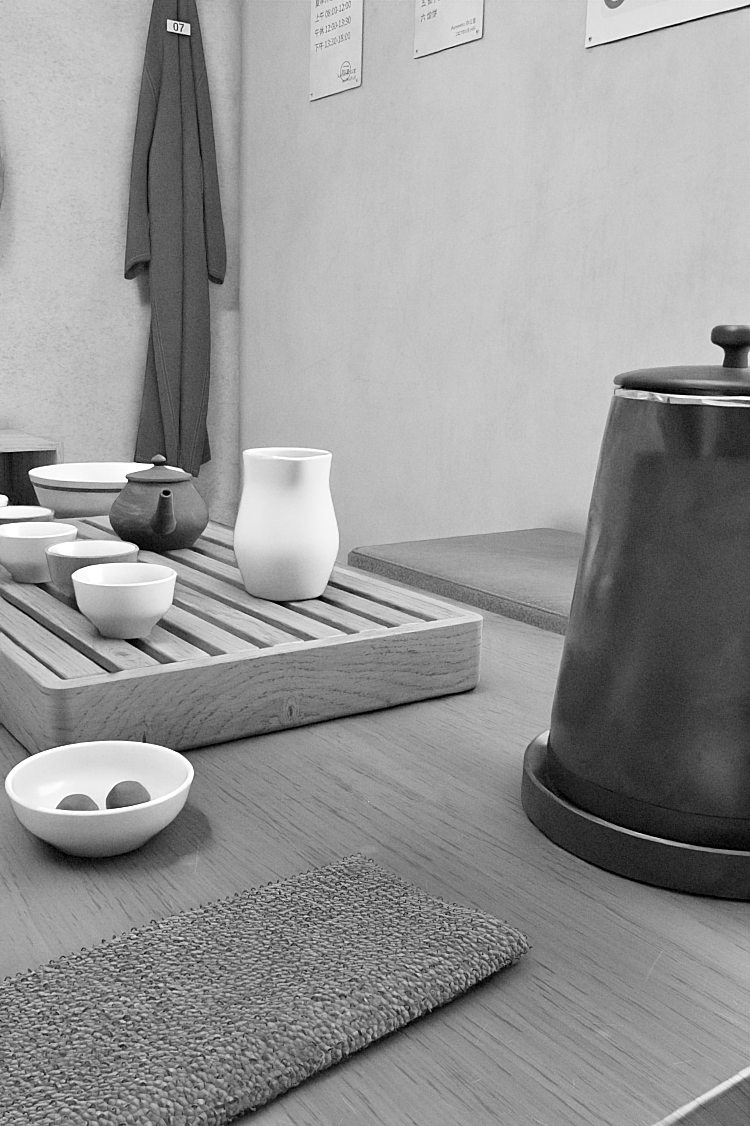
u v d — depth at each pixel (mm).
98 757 529
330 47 2385
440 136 2117
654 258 1718
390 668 673
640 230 1735
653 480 463
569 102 1832
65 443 2641
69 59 2476
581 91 1808
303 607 723
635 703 471
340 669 650
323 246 2493
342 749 612
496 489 2082
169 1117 304
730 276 1605
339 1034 345
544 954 410
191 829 506
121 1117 302
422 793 555
